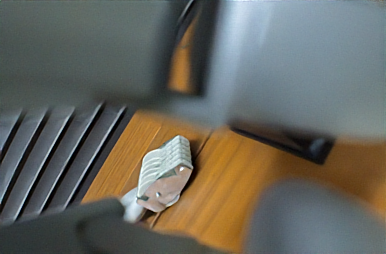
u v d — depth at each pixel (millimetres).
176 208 191
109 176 491
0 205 675
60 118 697
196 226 157
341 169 94
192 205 174
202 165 192
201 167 192
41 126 677
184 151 189
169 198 193
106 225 51
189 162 181
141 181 190
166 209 205
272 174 125
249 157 149
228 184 152
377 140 86
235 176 150
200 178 185
